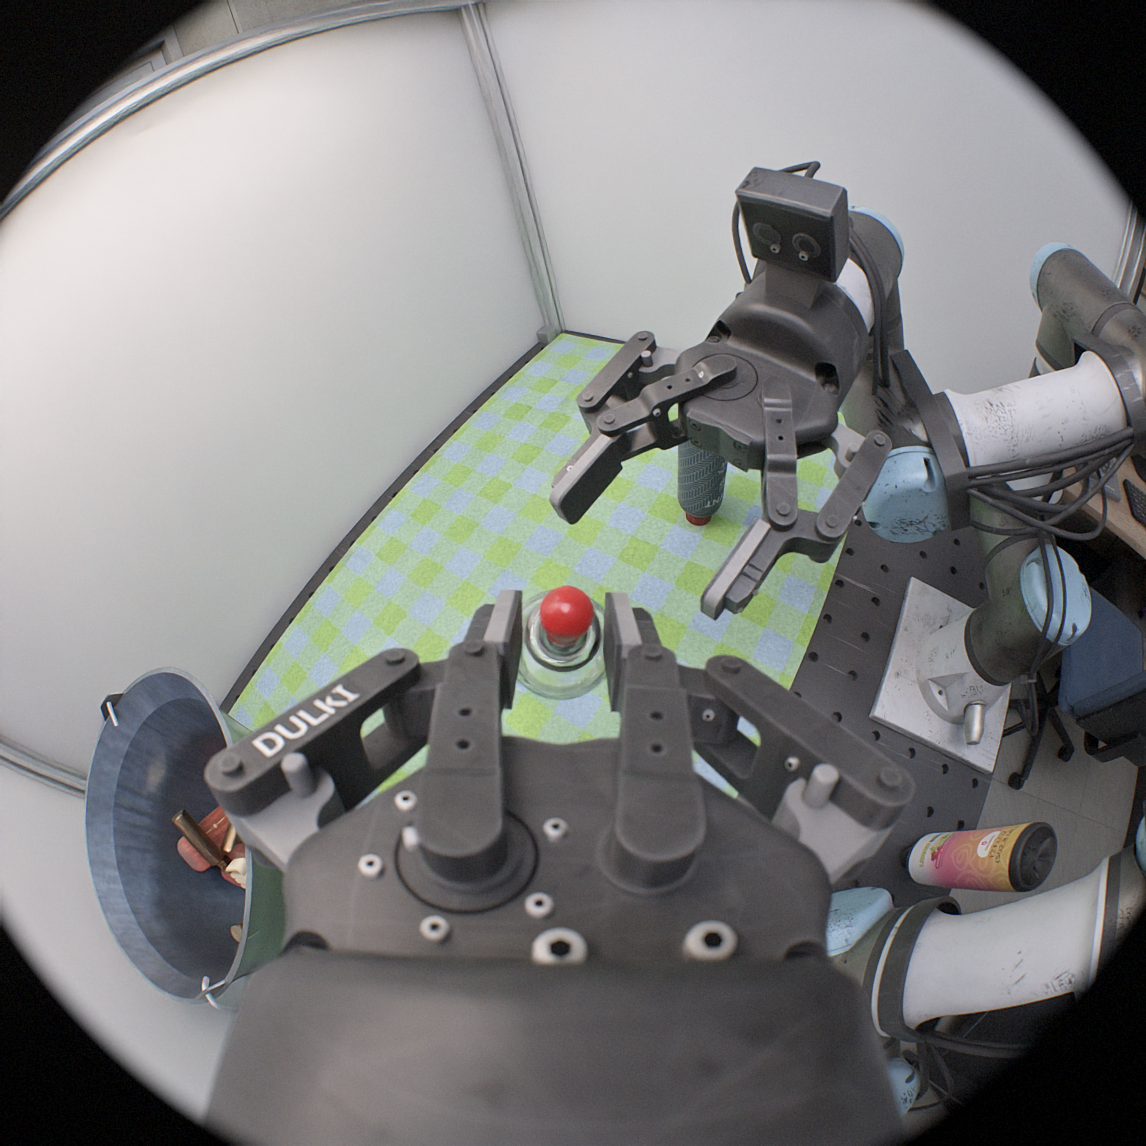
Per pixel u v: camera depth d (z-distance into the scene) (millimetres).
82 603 320
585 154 507
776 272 163
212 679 531
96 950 136
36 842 167
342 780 82
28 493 223
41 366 190
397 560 625
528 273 745
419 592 587
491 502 646
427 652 542
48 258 136
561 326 854
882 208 346
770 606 494
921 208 309
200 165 228
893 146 264
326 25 185
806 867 51
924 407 192
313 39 199
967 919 116
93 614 337
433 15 270
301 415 523
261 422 476
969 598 438
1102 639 600
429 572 600
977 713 315
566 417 713
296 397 505
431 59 334
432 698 103
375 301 533
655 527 577
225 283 346
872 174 316
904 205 322
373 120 354
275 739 71
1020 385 152
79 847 236
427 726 105
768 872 51
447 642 545
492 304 715
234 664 562
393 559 627
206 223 282
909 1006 100
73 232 147
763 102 312
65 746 303
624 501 606
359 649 558
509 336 789
